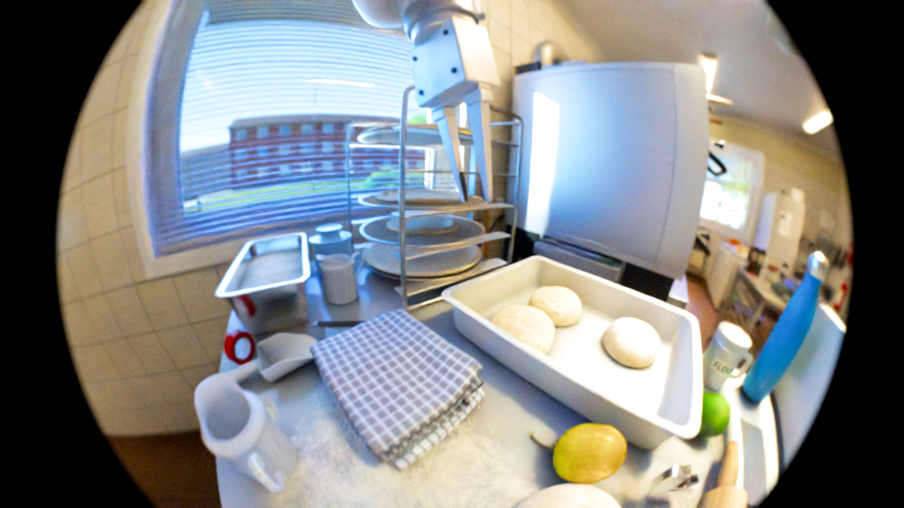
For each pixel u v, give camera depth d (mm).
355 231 814
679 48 981
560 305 389
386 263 539
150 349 304
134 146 184
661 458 121
